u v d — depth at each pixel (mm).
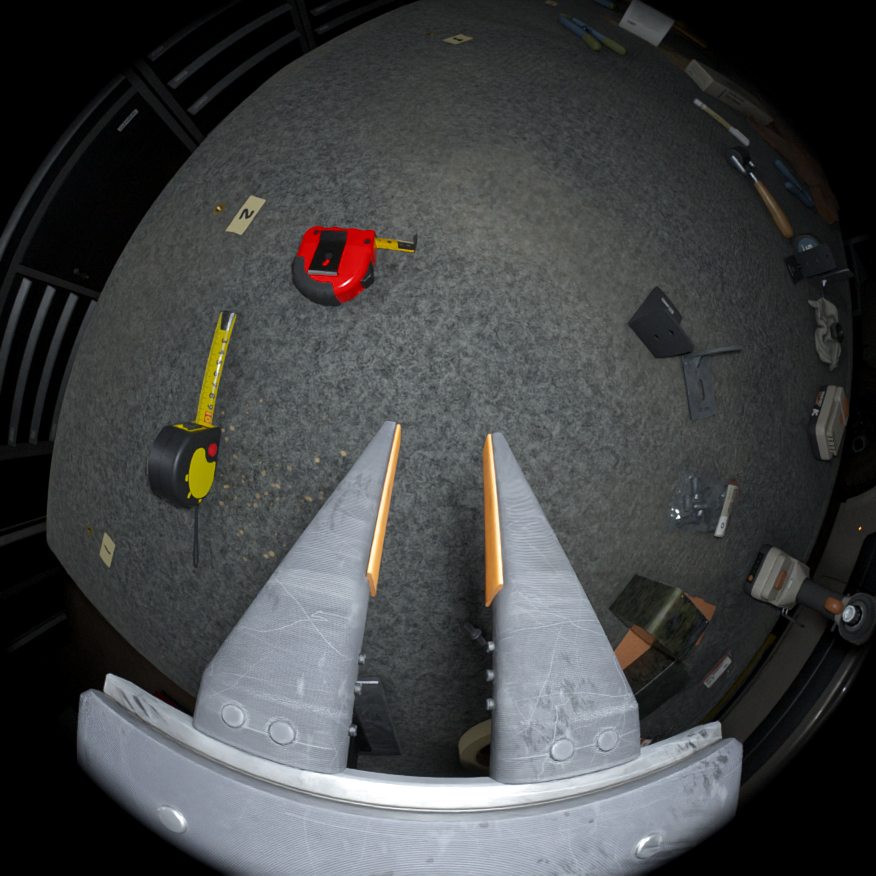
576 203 270
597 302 276
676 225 274
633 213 272
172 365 264
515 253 271
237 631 50
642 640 295
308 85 247
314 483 276
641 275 276
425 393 275
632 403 282
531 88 258
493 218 269
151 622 277
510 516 78
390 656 287
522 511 79
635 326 268
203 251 258
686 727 322
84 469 264
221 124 246
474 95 257
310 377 271
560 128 263
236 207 257
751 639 315
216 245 259
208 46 345
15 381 481
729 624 308
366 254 238
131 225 713
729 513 268
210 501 273
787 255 282
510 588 65
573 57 253
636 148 267
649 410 283
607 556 290
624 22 222
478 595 287
